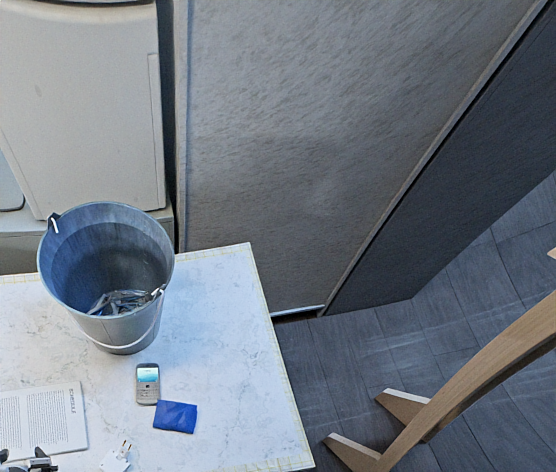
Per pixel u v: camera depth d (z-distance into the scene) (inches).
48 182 42.12
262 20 36.46
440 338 73.99
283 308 70.71
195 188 44.50
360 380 71.36
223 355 40.20
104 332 34.33
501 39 44.85
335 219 53.44
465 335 74.06
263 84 38.89
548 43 46.67
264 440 37.23
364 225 55.94
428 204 55.95
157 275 37.64
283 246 55.59
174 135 42.42
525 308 75.27
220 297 42.48
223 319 41.59
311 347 73.54
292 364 72.37
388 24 39.87
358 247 59.64
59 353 40.07
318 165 46.10
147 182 43.39
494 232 80.04
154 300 31.16
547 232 79.24
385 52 41.03
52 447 36.30
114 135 39.44
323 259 60.16
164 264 34.94
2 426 36.92
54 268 34.24
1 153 48.09
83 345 40.41
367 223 55.78
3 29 35.11
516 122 51.47
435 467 66.25
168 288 42.79
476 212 60.69
